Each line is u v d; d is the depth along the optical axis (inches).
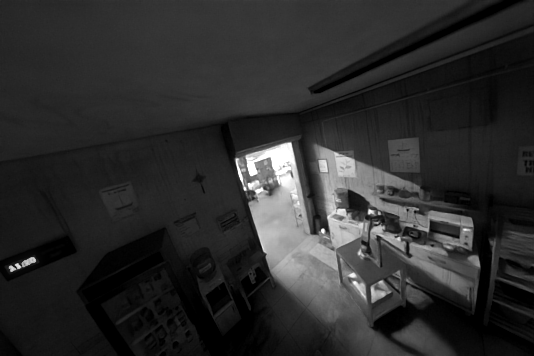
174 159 70.82
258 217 193.72
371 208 87.70
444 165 60.18
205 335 56.96
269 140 89.93
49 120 26.49
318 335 63.45
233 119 81.42
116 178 57.22
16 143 31.65
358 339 58.55
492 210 48.79
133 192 60.59
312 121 112.60
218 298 73.90
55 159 46.93
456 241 57.47
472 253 52.59
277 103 69.38
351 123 89.03
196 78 28.19
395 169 76.46
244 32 19.38
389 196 77.04
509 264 46.41
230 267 82.39
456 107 52.62
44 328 43.97
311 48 27.48
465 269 50.95
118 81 21.88
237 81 34.75
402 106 66.32
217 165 84.25
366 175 90.87
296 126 104.75
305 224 136.81
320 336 62.91
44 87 18.15
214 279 69.04
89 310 37.53
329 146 107.17
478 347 46.97
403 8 20.83
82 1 10.69
